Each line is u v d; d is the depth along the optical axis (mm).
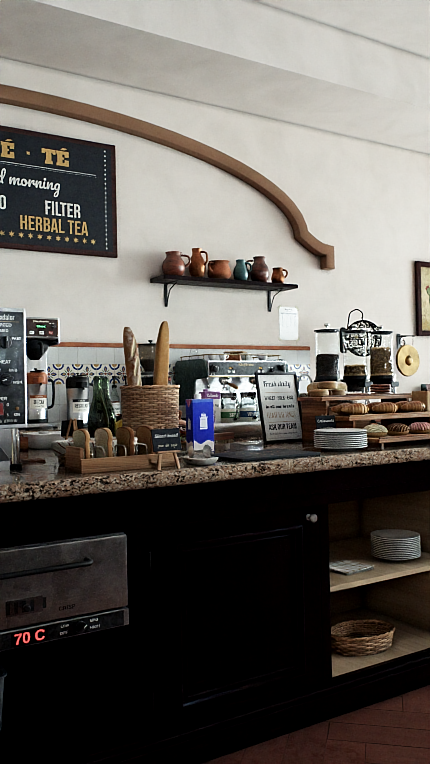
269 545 2382
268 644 2371
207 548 2242
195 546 2224
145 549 2141
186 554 2213
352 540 3269
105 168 5502
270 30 5346
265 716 2333
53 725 2219
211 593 2258
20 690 2486
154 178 5757
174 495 2168
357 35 5816
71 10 4514
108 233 5504
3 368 2190
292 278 6483
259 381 3106
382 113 6325
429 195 7468
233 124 6176
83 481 1972
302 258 6549
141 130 5606
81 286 5408
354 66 5791
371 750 2260
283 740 2336
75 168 5373
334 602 3255
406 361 7036
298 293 6516
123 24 4704
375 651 2749
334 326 6737
